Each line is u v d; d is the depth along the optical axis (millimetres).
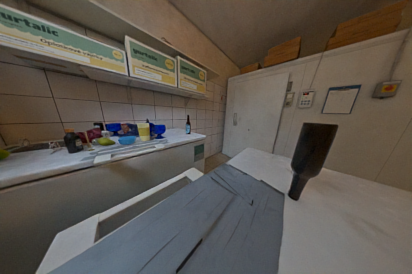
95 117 798
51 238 355
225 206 209
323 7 988
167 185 272
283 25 1234
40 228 332
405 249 142
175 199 223
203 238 153
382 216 195
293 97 1312
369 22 842
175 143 716
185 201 218
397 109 791
